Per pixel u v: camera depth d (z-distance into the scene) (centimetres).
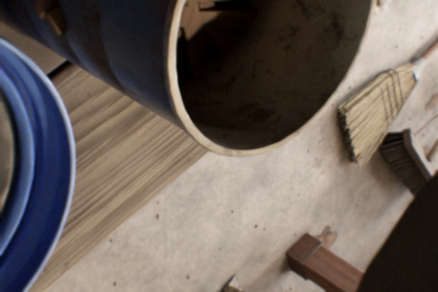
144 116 41.4
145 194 44.1
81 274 169.6
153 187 44.4
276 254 224.4
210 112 29.1
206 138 24.6
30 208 37.0
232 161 190.4
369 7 27.9
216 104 29.8
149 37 22.5
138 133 41.6
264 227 213.5
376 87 216.6
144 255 182.1
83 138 39.0
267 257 221.6
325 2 29.5
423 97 247.2
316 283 226.3
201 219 191.7
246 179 197.8
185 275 197.2
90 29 25.0
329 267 220.3
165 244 185.9
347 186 236.7
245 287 220.3
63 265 41.9
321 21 29.7
